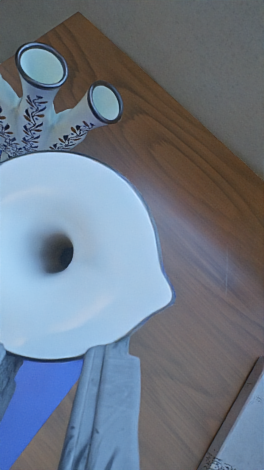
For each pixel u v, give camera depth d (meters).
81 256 0.091
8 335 0.078
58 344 0.079
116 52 0.356
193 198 0.317
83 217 0.090
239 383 0.274
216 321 0.287
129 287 0.084
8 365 0.087
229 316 0.289
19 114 0.202
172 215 0.310
